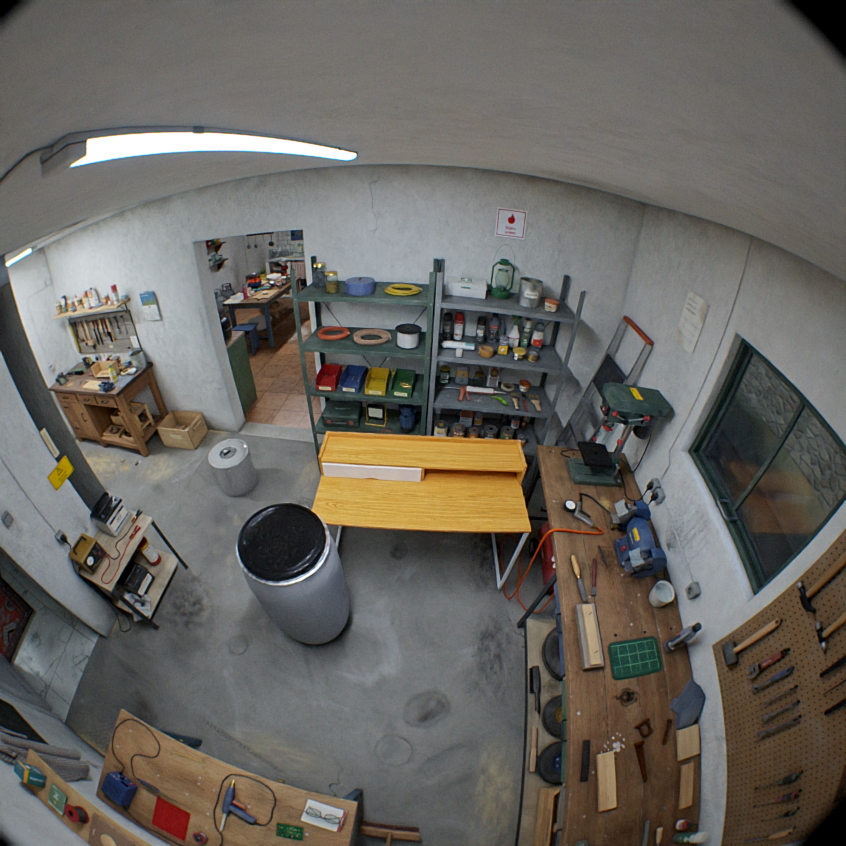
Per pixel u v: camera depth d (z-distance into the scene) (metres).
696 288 1.355
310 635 1.753
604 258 2.065
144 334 2.927
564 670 1.236
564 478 1.969
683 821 0.406
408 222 2.143
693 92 0.117
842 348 0.491
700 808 0.437
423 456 2.108
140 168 0.520
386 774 1.338
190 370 3.142
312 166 1.781
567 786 0.744
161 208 2.130
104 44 0.056
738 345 1.126
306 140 0.680
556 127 0.401
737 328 1.071
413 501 1.999
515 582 2.358
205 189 2.046
